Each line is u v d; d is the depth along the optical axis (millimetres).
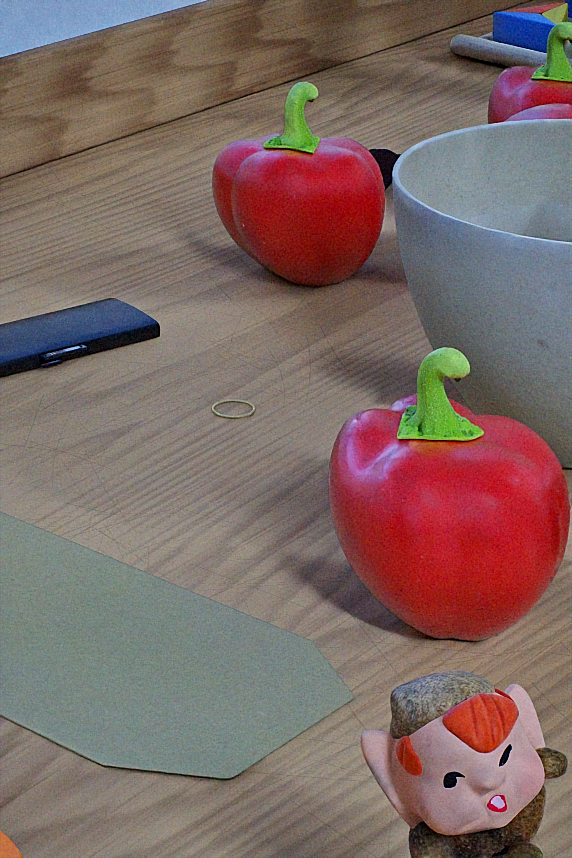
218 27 1429
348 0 1541
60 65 1315
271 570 848
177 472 929
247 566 851
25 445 952
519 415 911
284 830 687
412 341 1071
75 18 1361
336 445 791
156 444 955
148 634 797
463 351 904
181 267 1164
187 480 922
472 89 1503
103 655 783
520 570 767
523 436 793
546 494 775
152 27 1375
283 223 1093
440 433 781
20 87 1291
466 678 555
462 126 1419
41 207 1254
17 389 1009
